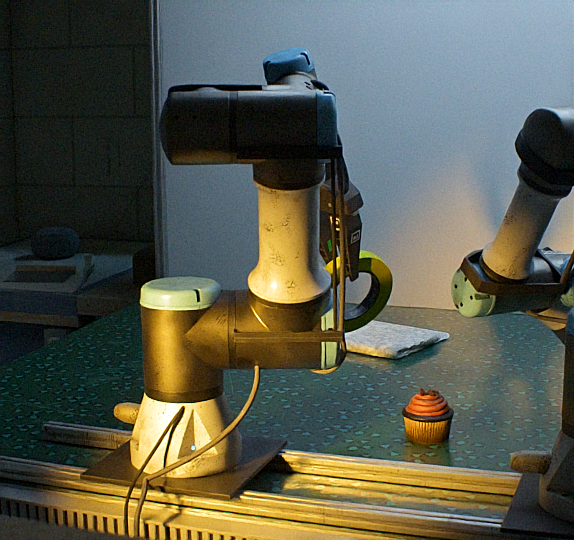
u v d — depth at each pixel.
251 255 2.237
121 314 2.114
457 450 1.395
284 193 1.158
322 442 1.432
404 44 2.058
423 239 2.117
